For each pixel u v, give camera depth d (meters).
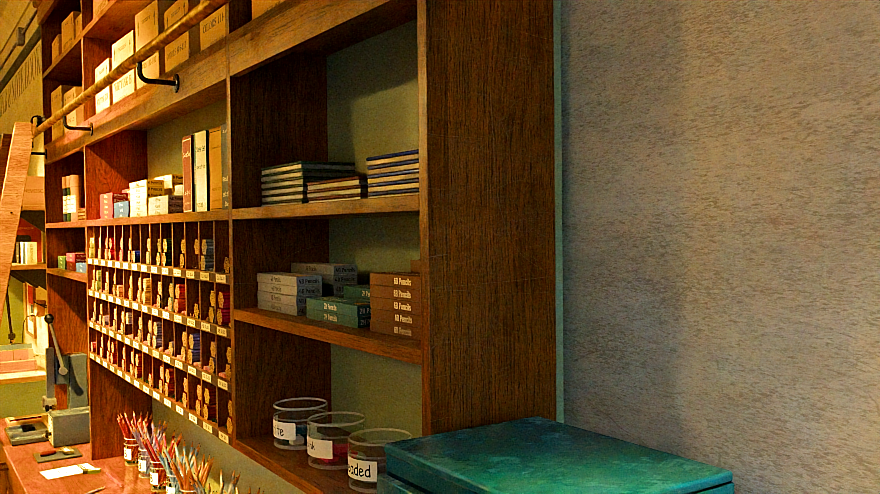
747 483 0.889
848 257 0.789
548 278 1.085
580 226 1.097
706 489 0.766
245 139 1.559
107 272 2.499
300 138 1.622
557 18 1.087
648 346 1.002
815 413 0.821
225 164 1.743
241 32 1.482
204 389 1.740
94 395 2.748
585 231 1.089
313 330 1.254
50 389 3.107
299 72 1.619
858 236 0.780
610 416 1.058
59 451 2.806
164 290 1.985
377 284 1.169
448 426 0.999
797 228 0.833
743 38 0.881
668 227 0.972
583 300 1.095
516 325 1.056
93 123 2.592
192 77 1.729
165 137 2.642
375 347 1.093
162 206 2.095
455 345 1.003
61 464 2.707
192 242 1.821
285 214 1.334
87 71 2.721
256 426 1.579
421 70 0.982
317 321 1.320
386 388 1.479
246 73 1.514
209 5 1.352
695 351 0.943
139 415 2.830
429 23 0.975
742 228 0.887
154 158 2.759
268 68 1.583
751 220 0.878
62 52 3.184
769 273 0.861
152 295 2.066
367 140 1.517
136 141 2.812
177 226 1.901
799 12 0.826
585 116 1.084
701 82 0.928
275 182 1.506
